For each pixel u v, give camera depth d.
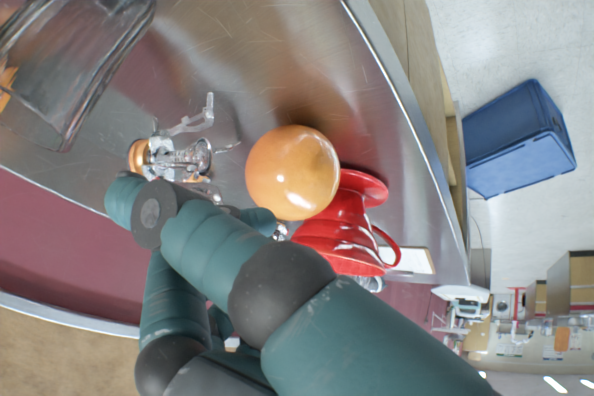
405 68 0.279
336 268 0.326
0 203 0.252
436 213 0.325
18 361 0.229
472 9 0.740
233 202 0.481
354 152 0.242
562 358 5.437
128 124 0.279
